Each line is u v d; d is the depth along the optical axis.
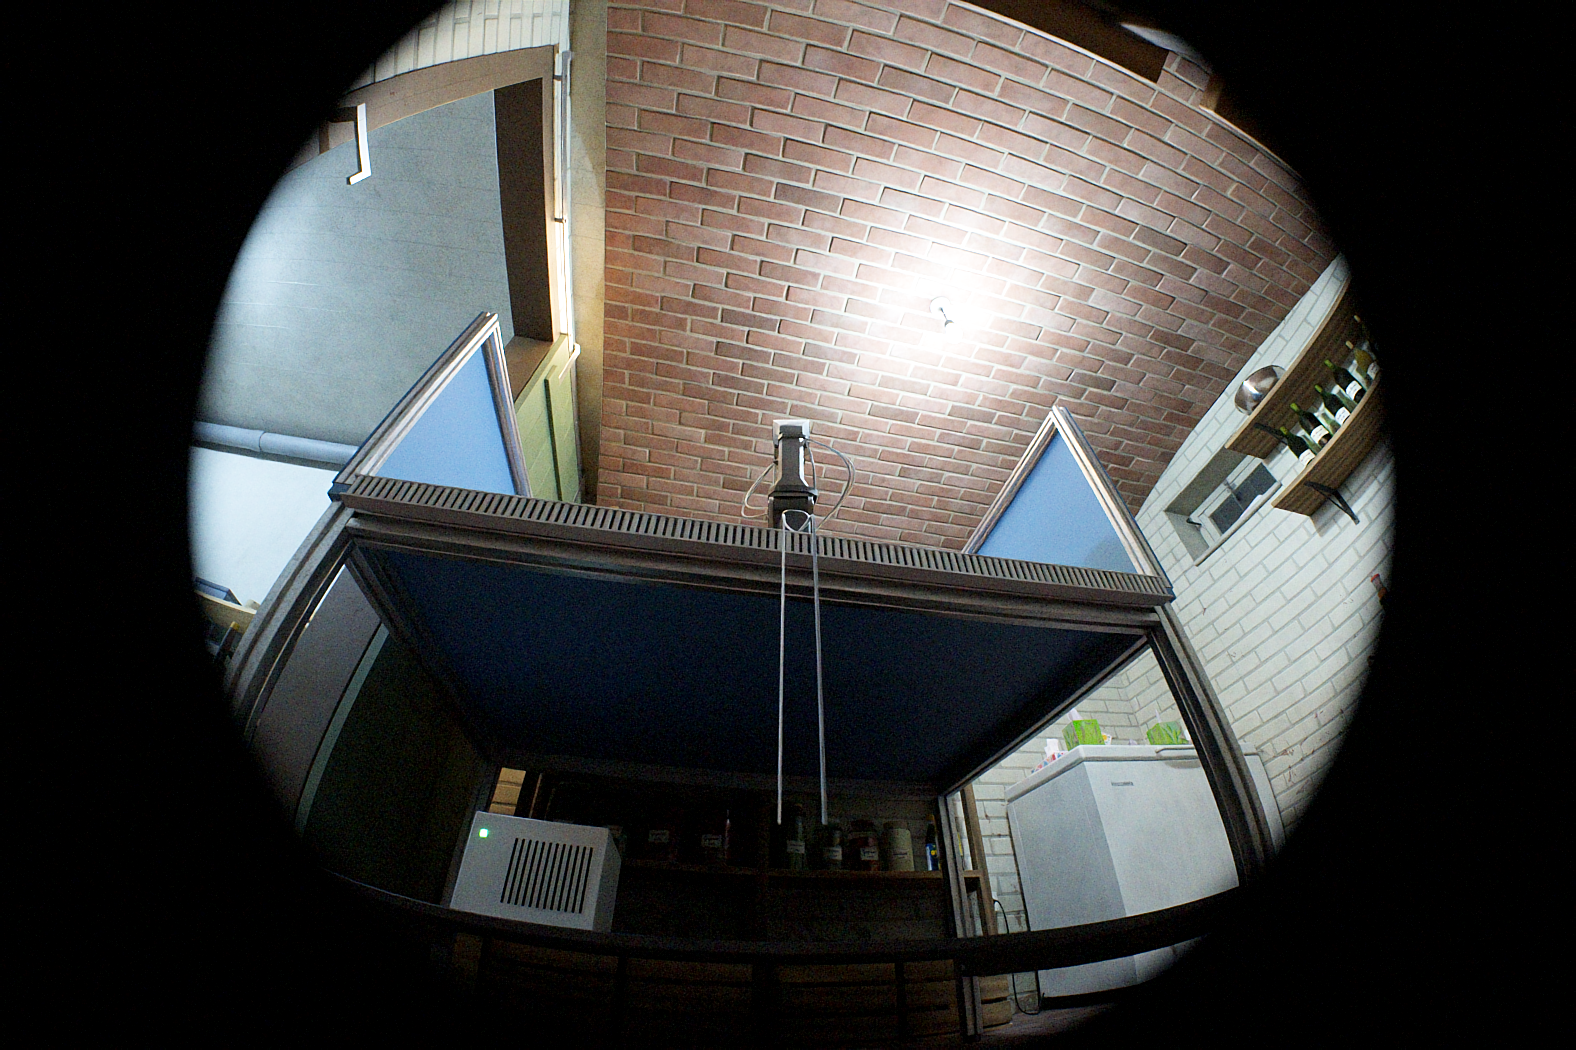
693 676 1.079
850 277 2.071
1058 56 1.395
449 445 1.067
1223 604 2.249
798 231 1.939
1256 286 1.973
